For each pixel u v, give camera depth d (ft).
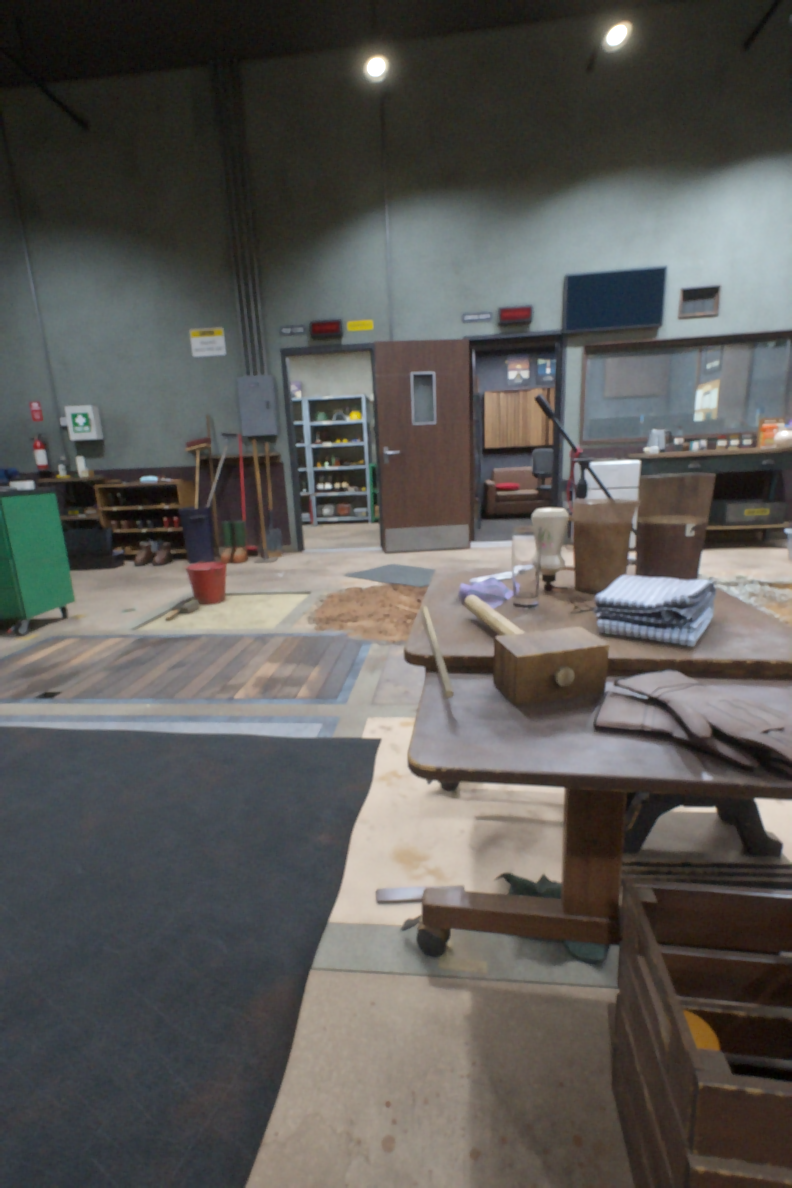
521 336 17.021
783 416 17.538
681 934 2.341
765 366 19.264
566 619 3.126
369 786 5.063
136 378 18.519
